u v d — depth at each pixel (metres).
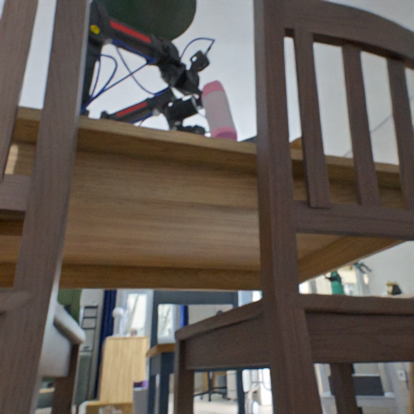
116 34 0.981
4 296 0.345
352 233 0.488
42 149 0.397
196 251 1.188
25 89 2.974
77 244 1.073
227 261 1.316
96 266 1.282
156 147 0.622
